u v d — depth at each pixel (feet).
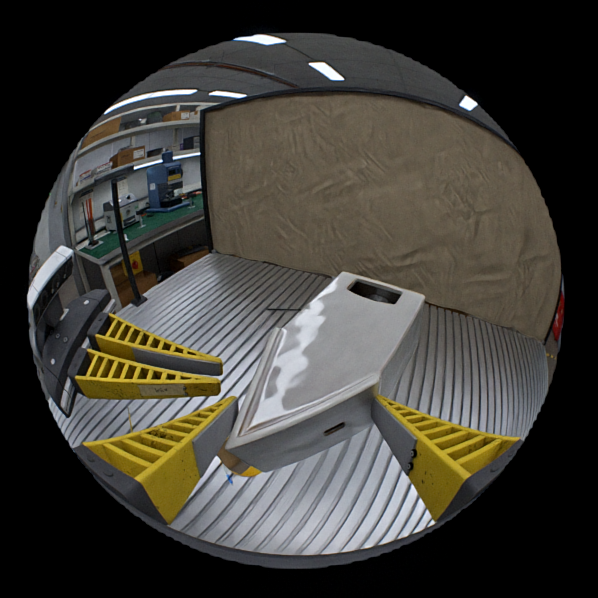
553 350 4.143
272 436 0.407
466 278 2.498
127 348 0.521
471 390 1.737
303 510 1.058
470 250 2.315
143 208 5.795
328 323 0.592
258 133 2.728
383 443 1.446
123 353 0.530
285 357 0.542
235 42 3.650
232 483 1.199
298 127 2.475
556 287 1.510
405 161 2.178
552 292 1.635
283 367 0.522
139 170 5.053
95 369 0.428
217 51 4.444
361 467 1.307
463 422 1.455
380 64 6.219
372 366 0.472
